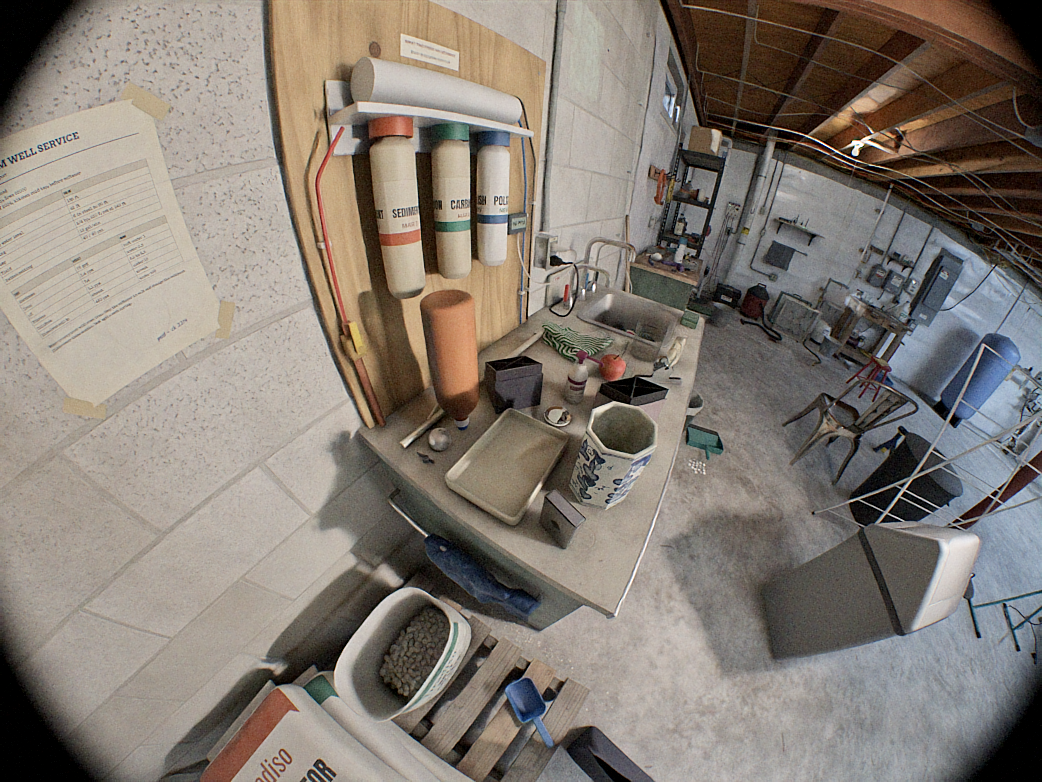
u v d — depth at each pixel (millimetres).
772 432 1782
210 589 288
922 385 2456
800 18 587
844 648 456
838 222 2483
